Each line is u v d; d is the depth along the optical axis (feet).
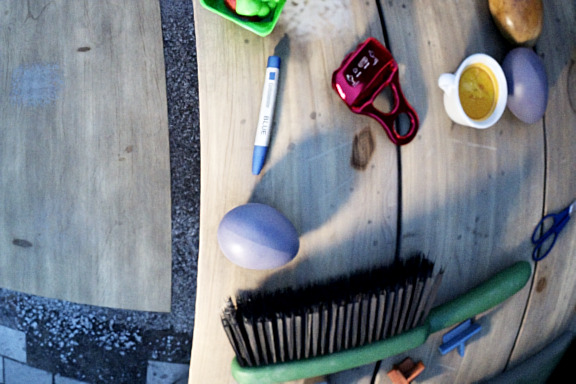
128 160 3.965
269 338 0.756
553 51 0.572
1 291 4.231
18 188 4.500
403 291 0.631
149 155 3.873
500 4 0.663
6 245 4.359
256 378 0.724
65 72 4.622
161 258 3.490
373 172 0.899
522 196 0.553
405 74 0.917
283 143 1.071
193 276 3.292
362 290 0.701
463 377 0.413
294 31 1.141
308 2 1.138
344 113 0.996
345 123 0.987
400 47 0.943
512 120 0.652
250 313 0.849
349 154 0.955
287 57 1.134
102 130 4.199
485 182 0.666
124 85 4.221
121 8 4.493
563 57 0.534
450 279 0.634
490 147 0.686
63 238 4.048
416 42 0.916
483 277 0.555
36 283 4.029
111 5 4.567
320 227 0.936
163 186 3.711
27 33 5.057
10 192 4.538
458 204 0.706
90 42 4.569
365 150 0.931
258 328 0.774
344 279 0.797
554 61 0.564
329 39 1.076
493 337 0.412
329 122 1.014
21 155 4.605
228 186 1.117
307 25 1.124
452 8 0.860
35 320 3.920
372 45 0.920
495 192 0.631
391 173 0.867
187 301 3.230
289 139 1.065
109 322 3.532
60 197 4.210
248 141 1.127
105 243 3.810
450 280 0.633
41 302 3.952
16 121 4.772
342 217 0.910
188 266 3.350
